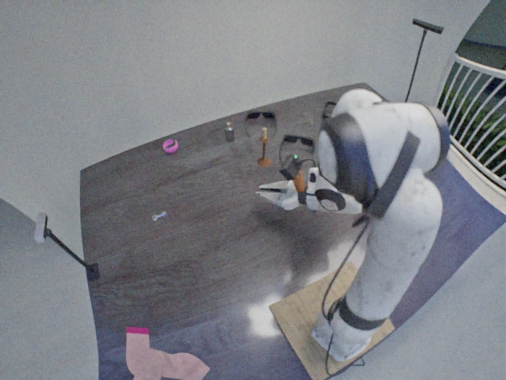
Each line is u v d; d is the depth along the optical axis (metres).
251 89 1.482
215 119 1.404
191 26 1.059
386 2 1.360
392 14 1.458
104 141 1.247
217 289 0.825
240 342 0.700
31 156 1.031
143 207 1.039
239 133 1.326
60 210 1.355
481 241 0.862
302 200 0.838
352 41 1.523
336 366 0.611
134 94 1.165
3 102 0.830
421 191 0.275
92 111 1.095
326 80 1.685
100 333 0.673
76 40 0.821
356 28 1.451
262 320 0.752
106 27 0.854
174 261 0.888
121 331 0.689
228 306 0.785
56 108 0.963
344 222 0.987
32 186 1.137
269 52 1.353
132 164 1.199
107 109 1.137
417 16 1.564
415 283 0.784
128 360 0.623
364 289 0.388
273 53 1.368
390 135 0.284
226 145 1.270
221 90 1.397
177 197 1.073
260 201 1.059
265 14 1.168
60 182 1.235
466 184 1.086
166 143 1.267
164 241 0.940
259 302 0.795
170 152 1.238
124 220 0.994
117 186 1.111
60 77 0.883
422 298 0.737
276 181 1.124
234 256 0.906
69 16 0.753
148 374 0.598
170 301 0.787
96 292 0.774
